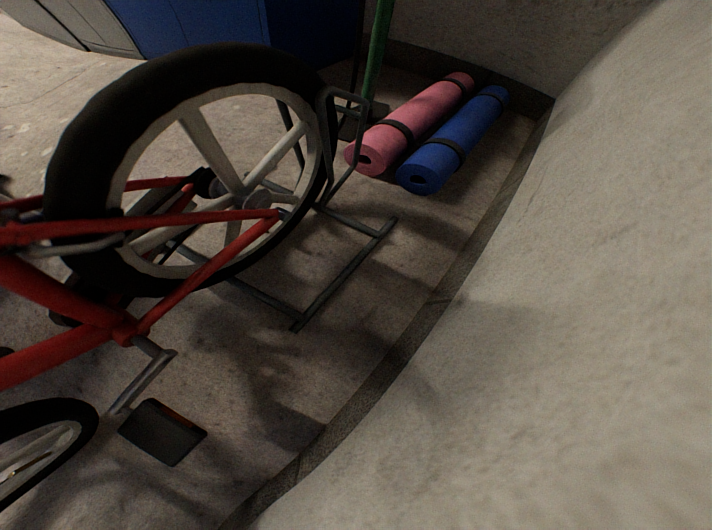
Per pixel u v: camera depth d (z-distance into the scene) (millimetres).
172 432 213
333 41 692
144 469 299
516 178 524
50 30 838
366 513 114
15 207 116
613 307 113
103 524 266
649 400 59
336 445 277
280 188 513
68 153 112
